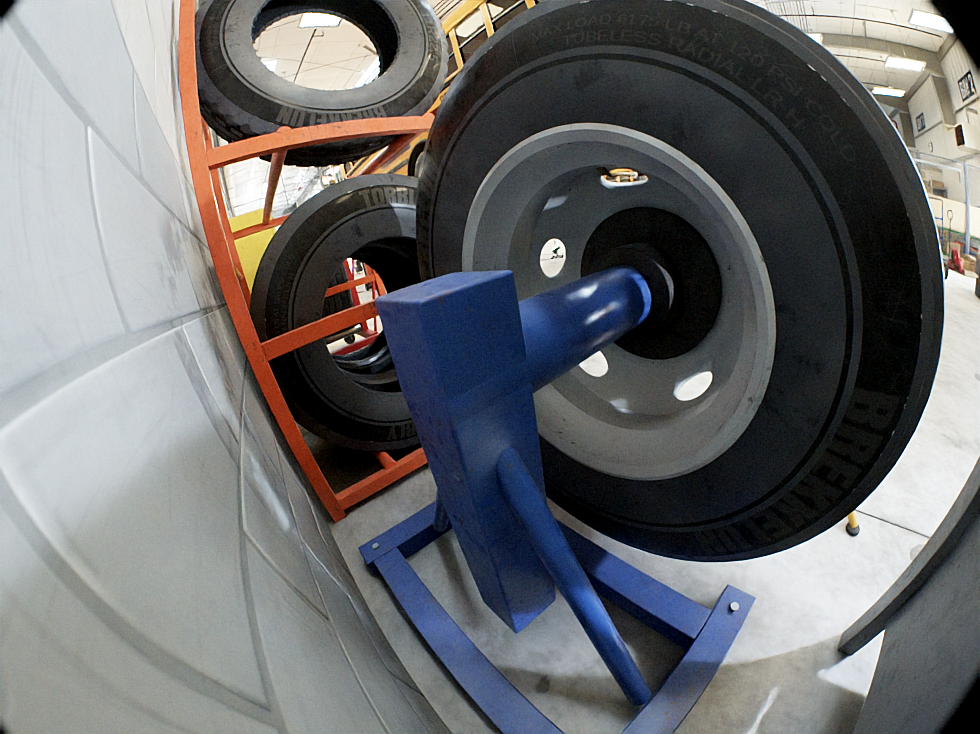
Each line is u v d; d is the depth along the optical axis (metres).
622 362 0.778
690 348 0.604
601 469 0.605
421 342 0.317
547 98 0.353
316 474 0.995
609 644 0.373
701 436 0.449
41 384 0.066
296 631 0.230
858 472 0.206
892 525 0.397
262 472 0.491
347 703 0.202
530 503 0.391
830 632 0.316
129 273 0.194
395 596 0.709
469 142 0.497
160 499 0.142
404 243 1.326
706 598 0.557
